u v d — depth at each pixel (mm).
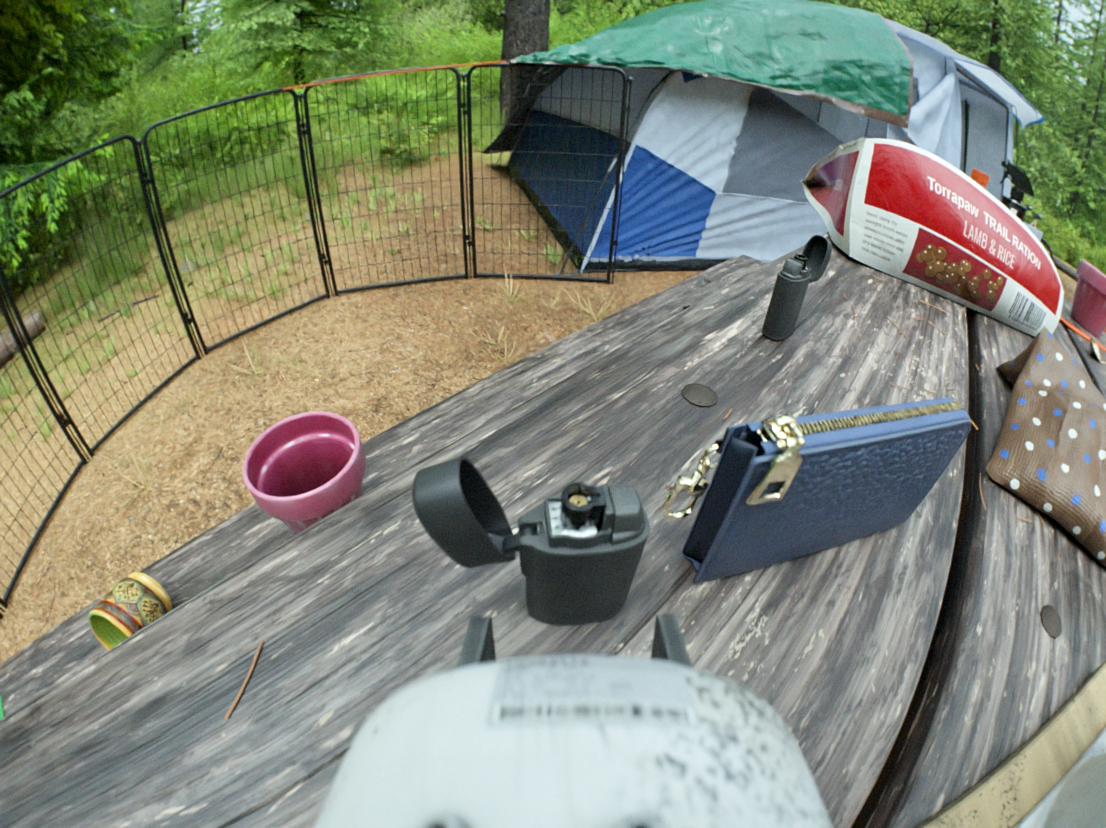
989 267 364
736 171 2141
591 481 201
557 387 253
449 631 146
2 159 1702
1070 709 77
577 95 2931
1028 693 99
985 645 124
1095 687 78
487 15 9553
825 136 2106
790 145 2096
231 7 3572
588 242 2230
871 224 434
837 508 145
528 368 816
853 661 132
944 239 382
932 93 1876
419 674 133
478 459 210
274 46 4235
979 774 82
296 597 150
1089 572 135
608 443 220
